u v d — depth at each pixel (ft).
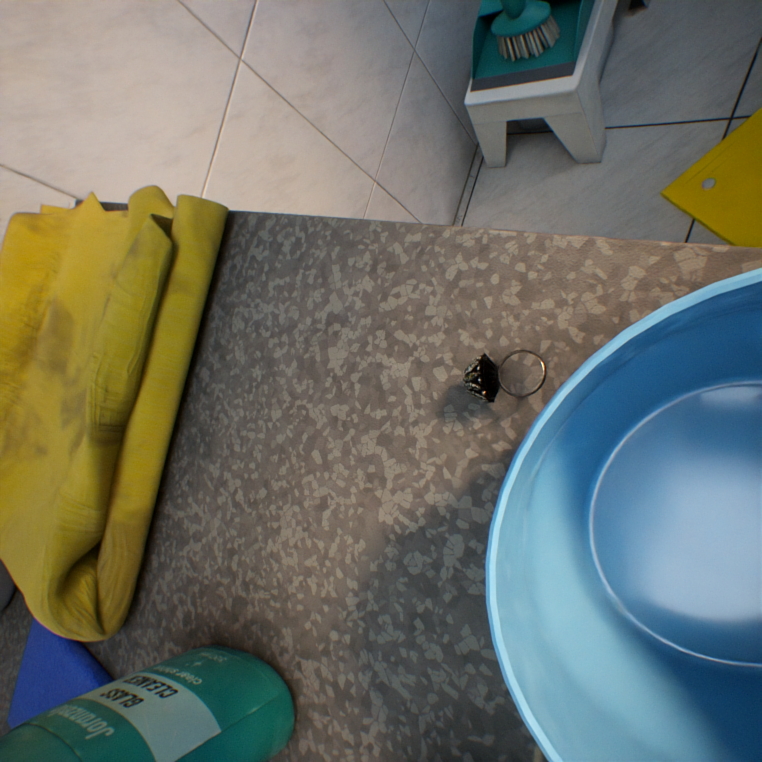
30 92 1.442
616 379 0.463
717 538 0.484
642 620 0.511
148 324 0.969
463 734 0.617
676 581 0.498
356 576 0.745
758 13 2.717
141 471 1.015
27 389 1.409
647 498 0.522
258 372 0.941
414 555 0.692
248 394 0.950
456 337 0.699
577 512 0.544
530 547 0.482
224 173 2.021
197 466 1.016
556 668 0.421
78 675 1.113
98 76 1.566
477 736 0.607
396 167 2.933
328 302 0.857
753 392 0.482
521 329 0.644
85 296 1.345
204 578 0.956
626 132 3.022
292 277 0.921
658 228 2.843
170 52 1.719
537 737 0.321
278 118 2.158
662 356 0.453
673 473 0.512
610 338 0.577
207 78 1.850
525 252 0.654
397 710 0.675
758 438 0.475
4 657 1.436
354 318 0.817
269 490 0.881
